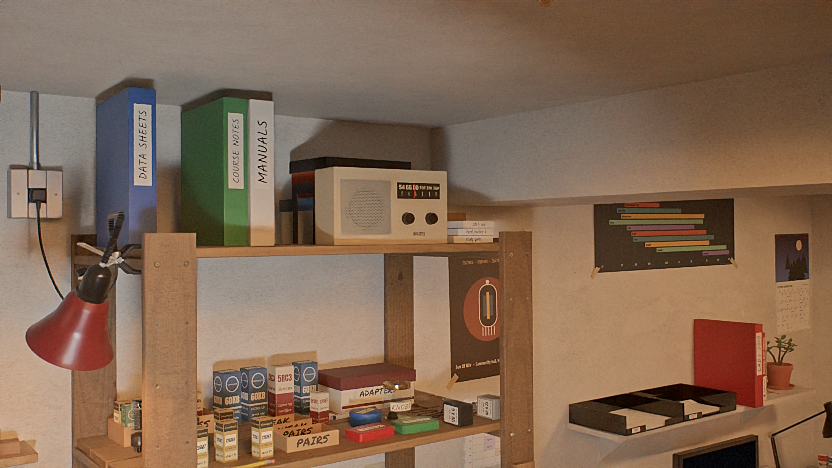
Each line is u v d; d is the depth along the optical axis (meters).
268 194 1.650
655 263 2.960
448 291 2.384
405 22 1.168
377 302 2.234
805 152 1.461
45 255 1.728
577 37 1.265
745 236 3.317
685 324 3.069
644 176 1.745
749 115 1.549
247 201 1.632
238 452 1.604
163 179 1.882
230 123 1.611
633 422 2.628
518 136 2.056
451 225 1.856
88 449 1.650
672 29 1.219
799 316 3.562
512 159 2.074
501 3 1.075
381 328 2.241
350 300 2.182
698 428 3.112
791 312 3.523
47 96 1.734
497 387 2.496
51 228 1.736
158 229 1.874
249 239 1.634
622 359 2.849
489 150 2.145
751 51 1.372
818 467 3.516
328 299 2.142
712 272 3.177
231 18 1.139
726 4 1.087
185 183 1.789
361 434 1.664
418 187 1.760
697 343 3.076
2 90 1.682
